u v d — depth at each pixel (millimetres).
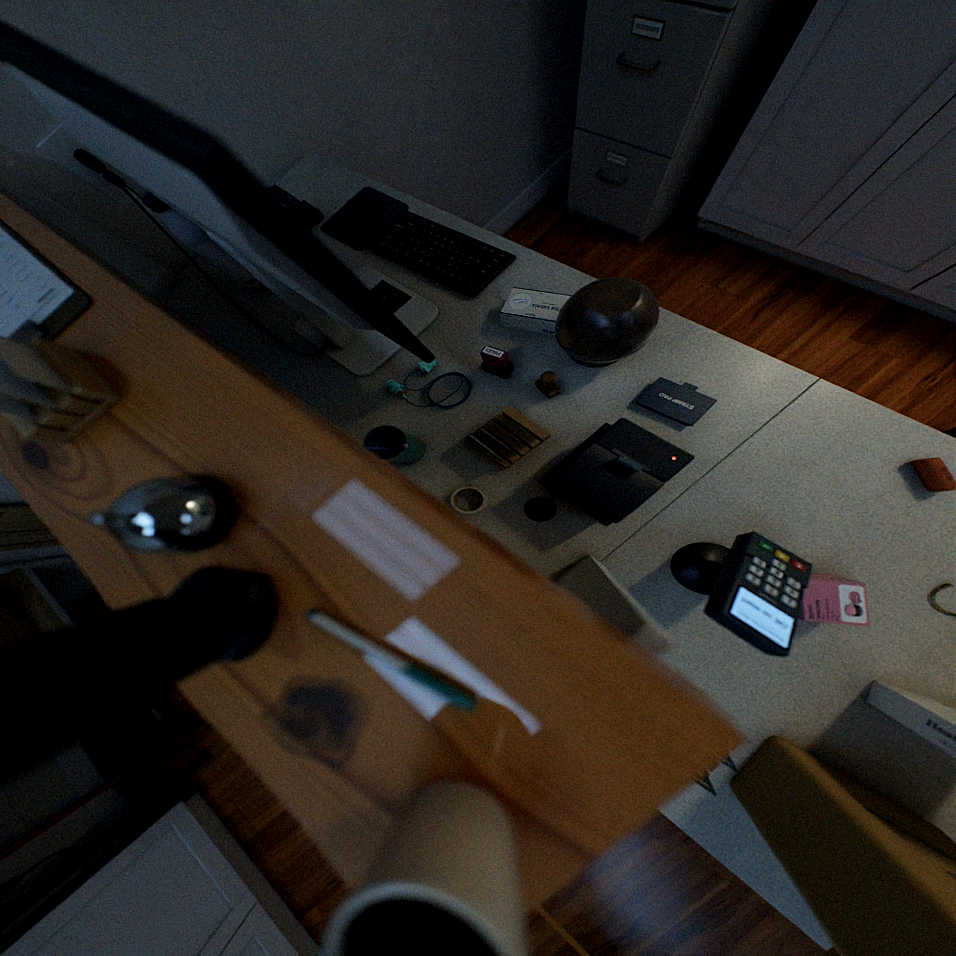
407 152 955
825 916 298
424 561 229
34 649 156
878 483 463
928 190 839
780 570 380
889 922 270
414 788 208
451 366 615
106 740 1429
